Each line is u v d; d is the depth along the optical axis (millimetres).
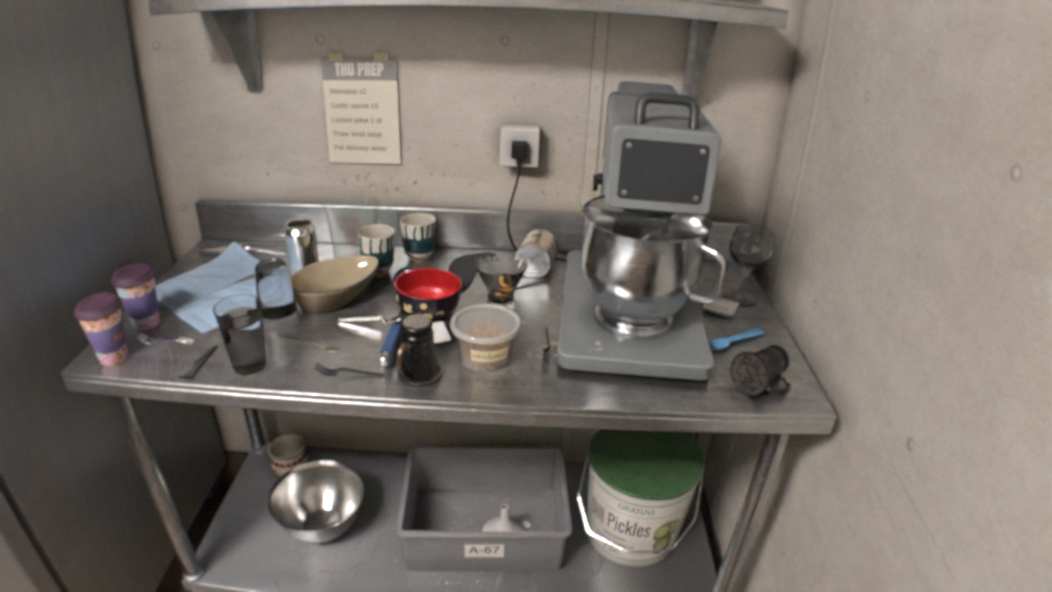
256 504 1606
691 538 1572
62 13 1037
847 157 1056
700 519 1629
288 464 1657
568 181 1453
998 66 645
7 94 929
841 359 1059
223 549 1466
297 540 1513
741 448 1556
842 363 1055
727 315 1263
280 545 1495
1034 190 595
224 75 1343
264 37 1301
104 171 1242
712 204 1469
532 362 1113
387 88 1351
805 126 1239
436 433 1843
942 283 773
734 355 1154
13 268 989
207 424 1776
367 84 1347
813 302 1187
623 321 1110
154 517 1479
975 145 700
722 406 1020
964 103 719
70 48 1079
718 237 1482
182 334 1141
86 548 1196
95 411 1248
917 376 822
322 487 1621
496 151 1423
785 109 1347
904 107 866
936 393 774
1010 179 636
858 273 1012
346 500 1604
